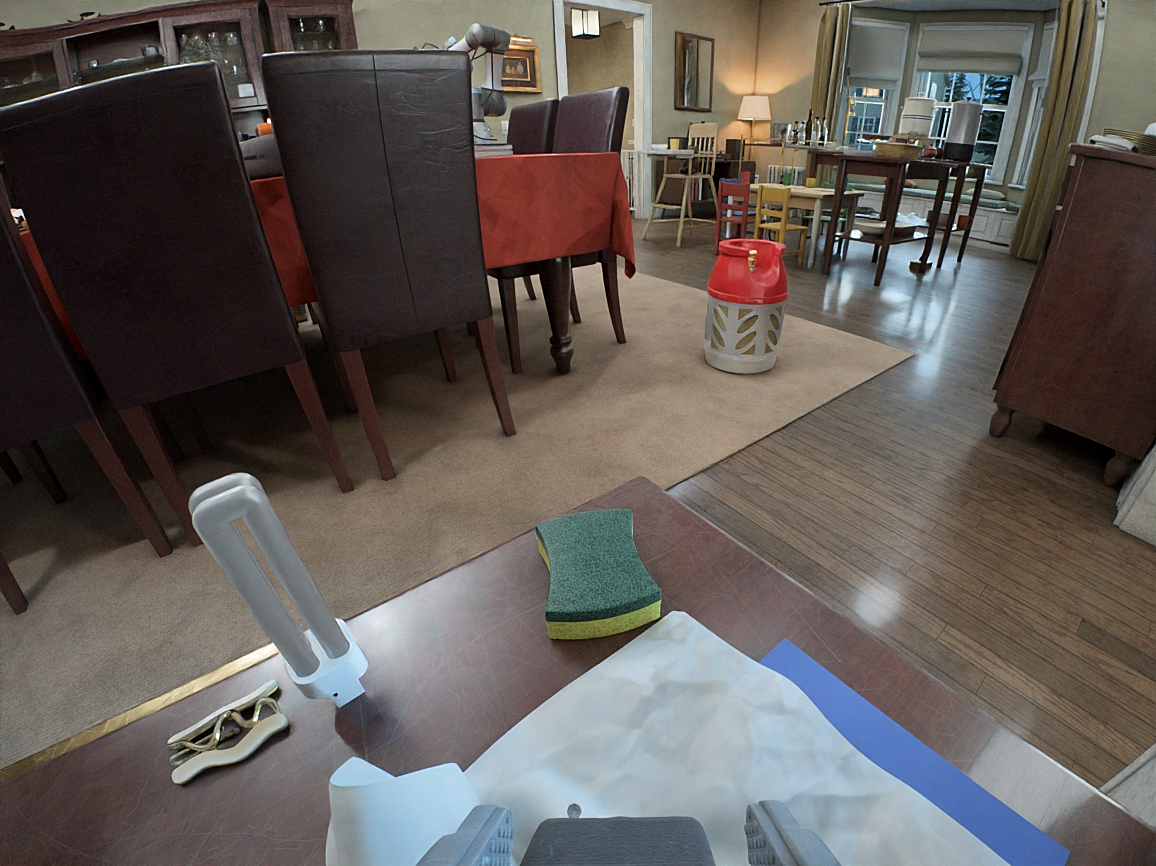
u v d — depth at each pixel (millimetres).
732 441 1434
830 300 2734
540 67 4154
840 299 2756
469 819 116
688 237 4544
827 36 4596
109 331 810
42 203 629
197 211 809
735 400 1657
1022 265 3924
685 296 2756
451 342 2163
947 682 779
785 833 106
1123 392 1121
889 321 2425
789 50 5264
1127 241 998
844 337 2193
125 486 939
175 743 213
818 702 249
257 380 1863
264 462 1356
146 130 680
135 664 779
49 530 1077
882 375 1850
